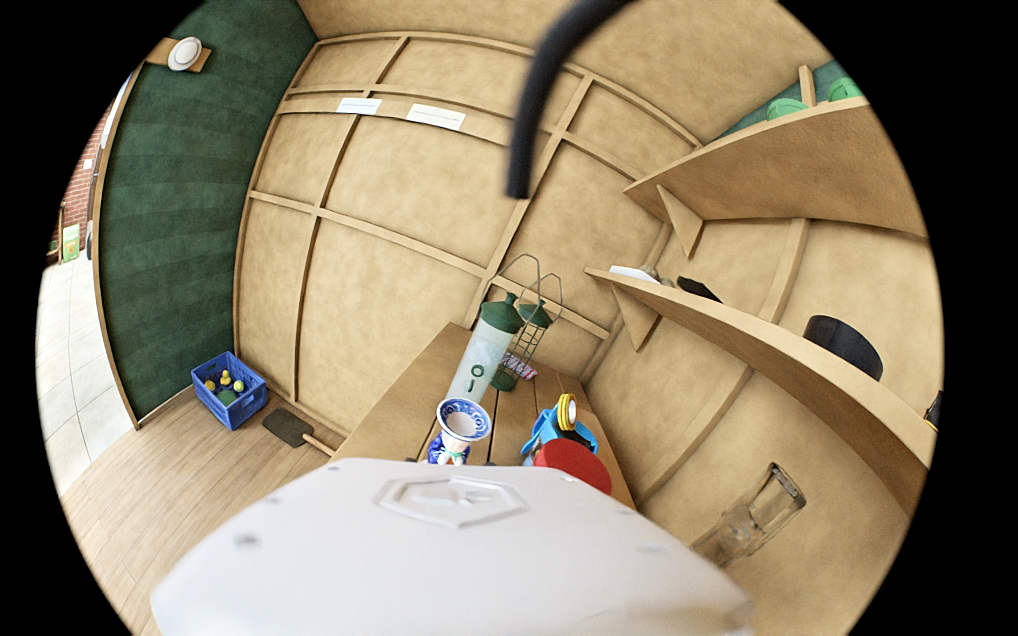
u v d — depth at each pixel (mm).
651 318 625
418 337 979
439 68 554
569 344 932
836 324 77
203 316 779
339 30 366
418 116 619
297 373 1123
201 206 509
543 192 739
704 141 521
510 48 480
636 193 618
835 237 115
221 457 672
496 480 77
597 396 837
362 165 733
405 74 564
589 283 840
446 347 712
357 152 711
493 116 641
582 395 835
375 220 818
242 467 718
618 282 508
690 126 502
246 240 865
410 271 884
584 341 921
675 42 211
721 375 371
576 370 968
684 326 482
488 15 348
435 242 837
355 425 1203
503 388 632
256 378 1009
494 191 754
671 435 447
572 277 839
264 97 443
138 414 378
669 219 639
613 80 497
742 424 284
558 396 746
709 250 491
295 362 1074
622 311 632
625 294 611
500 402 584
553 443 246
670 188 466
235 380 1025
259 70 296
